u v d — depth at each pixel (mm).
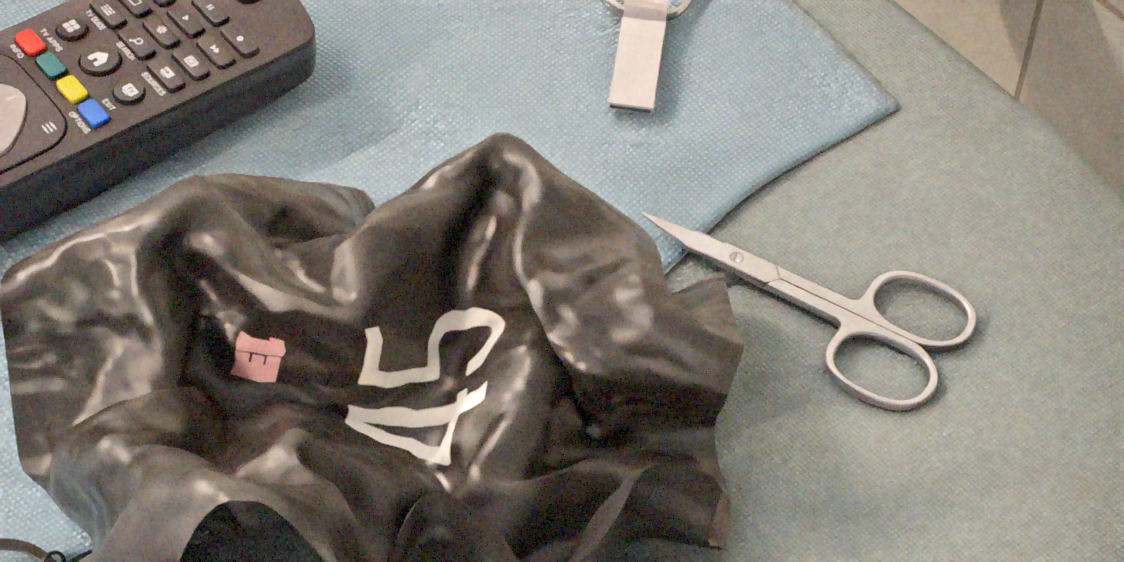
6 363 658
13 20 736
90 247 623
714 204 693
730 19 738
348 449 615
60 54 694
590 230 623
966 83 725
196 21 701
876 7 744
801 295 669
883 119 716
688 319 606
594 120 714
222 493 555
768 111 716
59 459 613
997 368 661
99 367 631
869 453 644
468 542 588
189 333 628
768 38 734
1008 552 625
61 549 621
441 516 584
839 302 668
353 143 707
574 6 742
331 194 664
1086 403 654
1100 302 675
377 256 622
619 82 714
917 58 731
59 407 632
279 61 696
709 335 604
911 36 737
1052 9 919
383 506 611
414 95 719
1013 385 658
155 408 609
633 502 593
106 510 600
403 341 630
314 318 620
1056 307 674
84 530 623
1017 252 686
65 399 632
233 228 626
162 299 623
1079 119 936
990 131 714
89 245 623
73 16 703
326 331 621
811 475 639
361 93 718
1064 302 675
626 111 716
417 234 626
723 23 738
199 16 704
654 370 607
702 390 606
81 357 630
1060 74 932
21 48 696
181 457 580
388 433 640
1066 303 675
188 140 695
